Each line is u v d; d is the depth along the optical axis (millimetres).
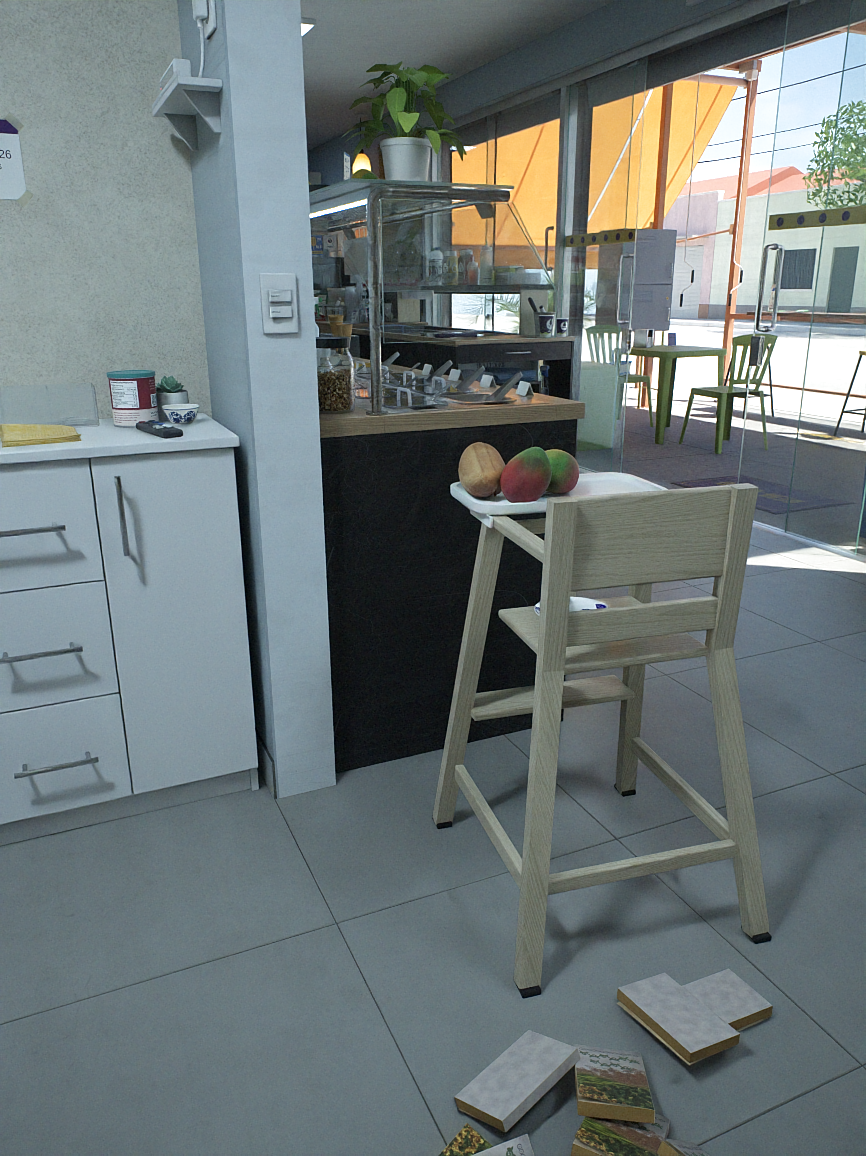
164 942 1655
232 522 1921
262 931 1682
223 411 2090
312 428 1894
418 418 2043
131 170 2008
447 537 2165
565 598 1429
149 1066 1391
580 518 1398
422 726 2296
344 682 2162
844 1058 1399
